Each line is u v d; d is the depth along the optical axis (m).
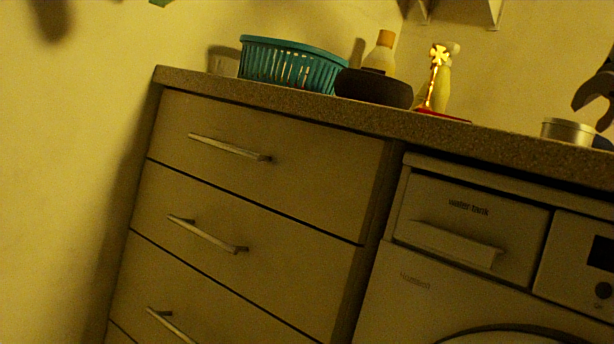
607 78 1.030
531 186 0.711
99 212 1.237
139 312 1.211
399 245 0.835
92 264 1.250
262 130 1.029
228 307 1.025
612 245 0.633
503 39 1.500
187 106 1.193
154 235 1.210
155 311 1.104
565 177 0.639
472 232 0.755
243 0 1.357
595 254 0.644
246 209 1.028
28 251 1.150
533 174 0.749
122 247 1.290
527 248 0.702
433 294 0.784
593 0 1.349
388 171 0.864
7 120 1.071
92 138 1.192
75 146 1.171
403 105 1.040
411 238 0.785
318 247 0.905
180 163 1.181
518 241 0.711
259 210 1.005
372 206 0.861
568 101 1.363
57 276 1.202
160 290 1.170
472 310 0.742
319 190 0.920
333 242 0.886
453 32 1.606
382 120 0.821
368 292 0.855
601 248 0.641
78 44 1.130
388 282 0.835
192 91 1.180
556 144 0.650
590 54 1.339
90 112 1.177
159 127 1.253
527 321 0.691
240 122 1.072
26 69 1.074
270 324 0.950
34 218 1.145
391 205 0.885
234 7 1.346
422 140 0.773
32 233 1.148
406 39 1.712
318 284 0.894
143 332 1.192
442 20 1.636
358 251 0.861
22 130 1.094
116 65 1.192
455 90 1.578
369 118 0.837
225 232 1.057
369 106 0.840
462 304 0.753
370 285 0.855
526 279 0.698
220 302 1.041
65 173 1.169
